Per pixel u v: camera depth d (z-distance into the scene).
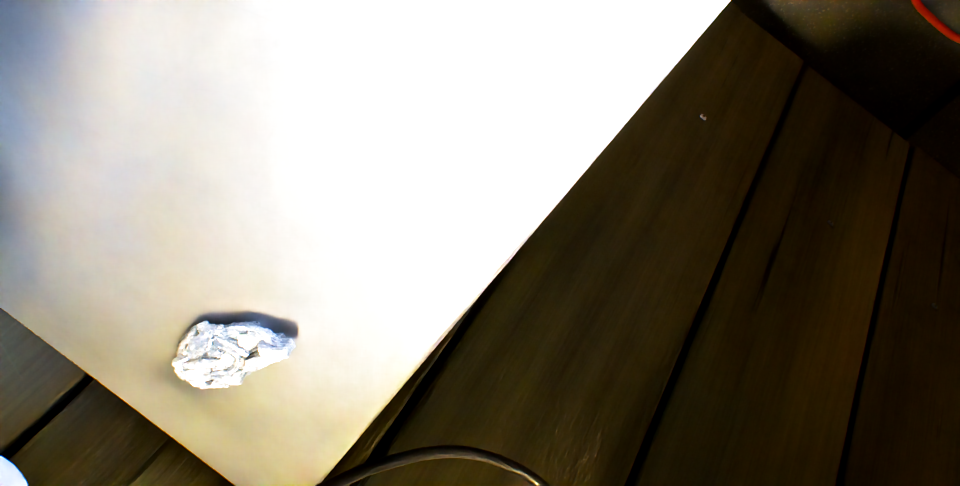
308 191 0.399
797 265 0.915
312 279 0.427
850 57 1.189
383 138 0.368
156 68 0.396
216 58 0.380
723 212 0.910
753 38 1.130
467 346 0.682
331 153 0.383
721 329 0.815
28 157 0.462
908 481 0.812
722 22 1.118
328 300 0.431
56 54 0.416
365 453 0.598
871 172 1.076
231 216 0.427
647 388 0.738
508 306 0.721
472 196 0.366
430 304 0.406
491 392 0.669
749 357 0.810
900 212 1.057
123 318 0.503
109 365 0.532
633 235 0.832
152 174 0.433
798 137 1.049
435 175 0.367
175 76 0.395
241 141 0.399
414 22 0.335
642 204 0.862
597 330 0.748
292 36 0.359
